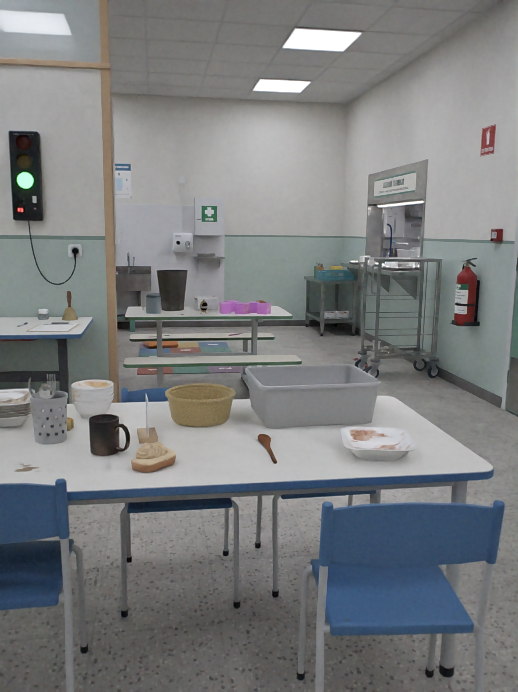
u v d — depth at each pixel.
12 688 1.770
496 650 1.958
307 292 8.549
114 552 2.524
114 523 2.774
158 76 6.966
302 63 6.355
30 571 1.661
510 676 1.844
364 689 1.783
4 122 3.821
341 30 5.283
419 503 1.369
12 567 1.682
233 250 8.415
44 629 2.032
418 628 1.452
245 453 1.789
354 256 8.131
